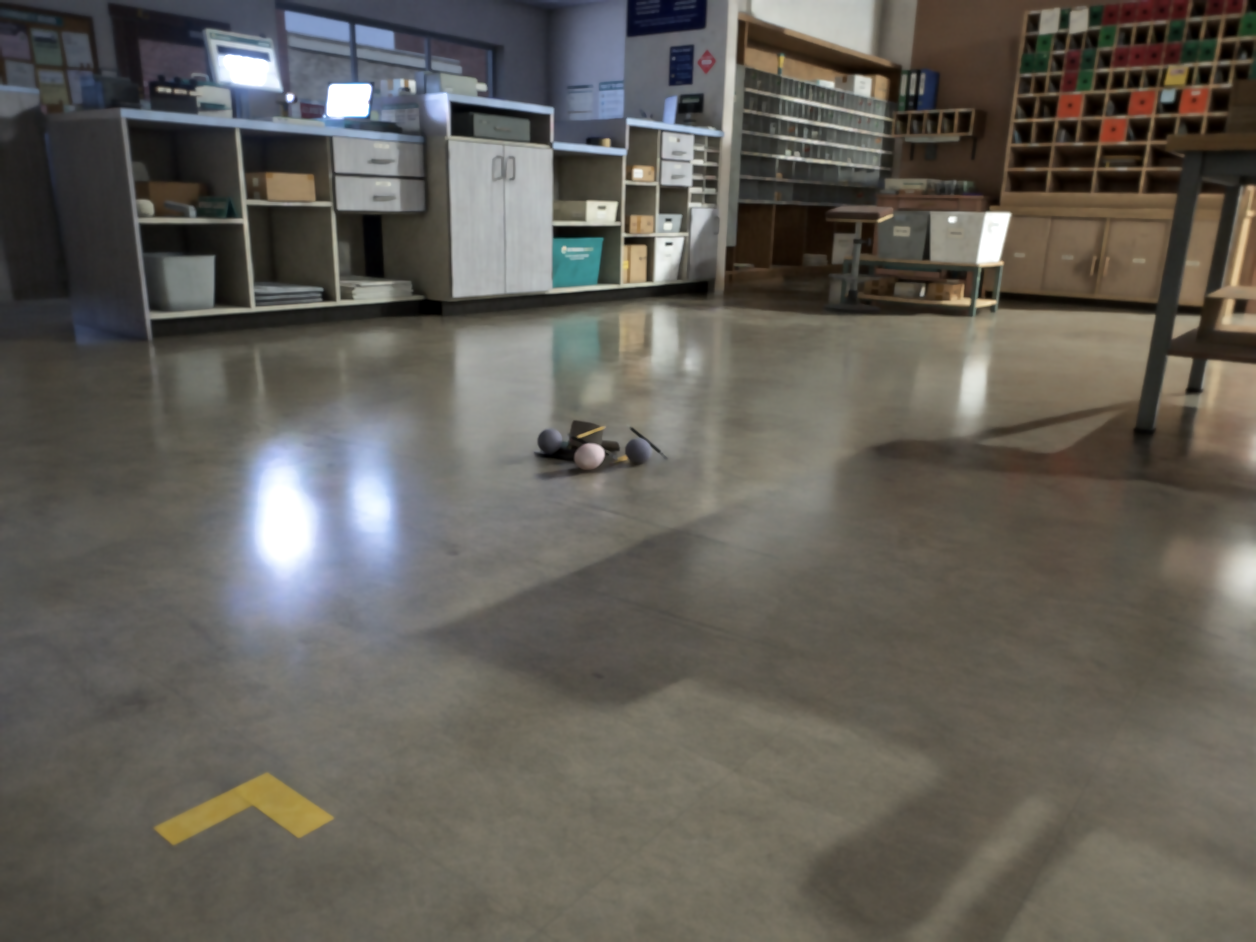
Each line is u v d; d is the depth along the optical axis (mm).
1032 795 987
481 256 4993
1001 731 1108
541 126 5253
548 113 5176
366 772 996
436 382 3150
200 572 1513
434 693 1160
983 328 5053
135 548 1608
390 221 5070
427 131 4750
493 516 1819
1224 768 1046
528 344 4054
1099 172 6362
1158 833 932
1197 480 2202
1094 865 883
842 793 982
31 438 2302
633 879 848
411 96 4770
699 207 6752
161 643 1271
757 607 1435
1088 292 6482
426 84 4777
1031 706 1166
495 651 1272
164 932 774
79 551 1588
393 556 1602
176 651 1250
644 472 2148
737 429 2591
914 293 5994
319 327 4412
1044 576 1589
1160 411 2983
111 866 848
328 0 9897
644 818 933
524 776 997
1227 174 2442
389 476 2065
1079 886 855
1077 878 865
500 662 1242
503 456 2252
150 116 3719
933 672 1246
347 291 4686
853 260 5768
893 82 9729
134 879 833
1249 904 839
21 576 1479
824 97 8560
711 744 1065
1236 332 3012
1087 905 832
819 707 1151
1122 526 1858
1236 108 2599
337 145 4389
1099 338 4757
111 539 1647
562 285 5703
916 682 1218
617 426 2589
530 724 1096
